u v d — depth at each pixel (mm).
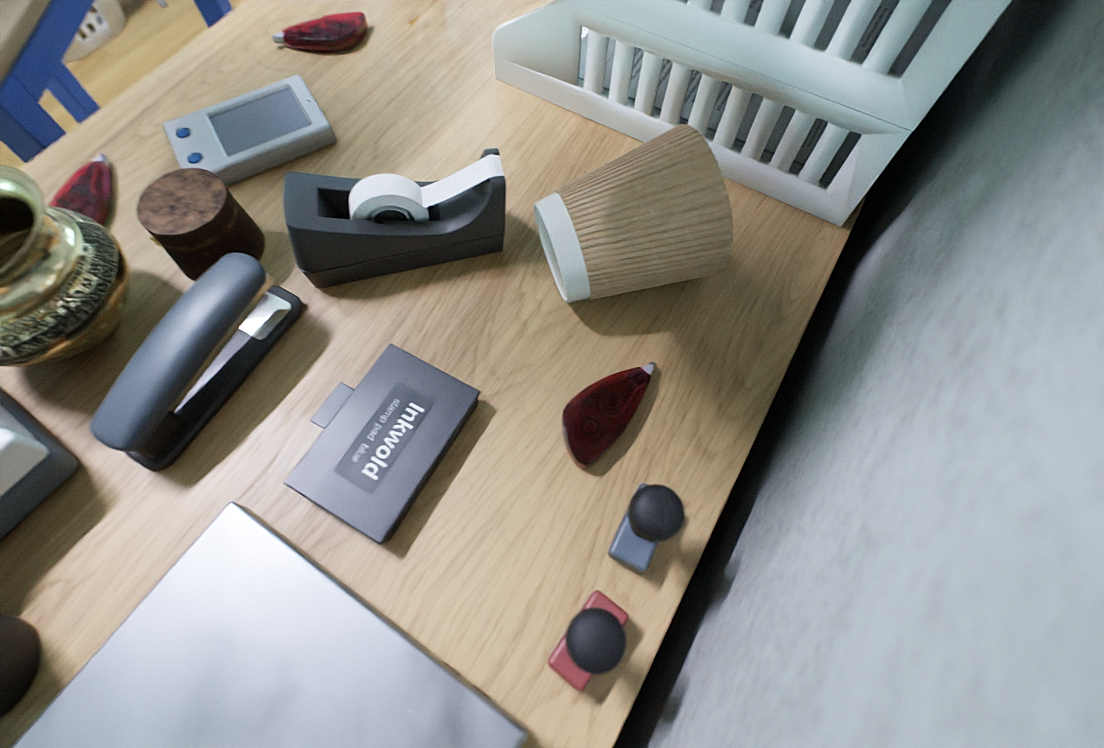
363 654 289
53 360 349
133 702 279
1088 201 173
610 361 386
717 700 250
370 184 372
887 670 146
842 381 326
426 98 498
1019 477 137
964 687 119
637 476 352
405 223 387
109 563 329
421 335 395
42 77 542
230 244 393
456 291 411
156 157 467
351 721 276
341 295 409
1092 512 111
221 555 310
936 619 138
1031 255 189
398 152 470
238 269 348
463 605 319
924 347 236
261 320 389
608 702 299
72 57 1614
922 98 336
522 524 339
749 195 451
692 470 354
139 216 371
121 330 396
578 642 253
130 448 320
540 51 458
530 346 391
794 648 204
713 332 396
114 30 1661
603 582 325
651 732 321
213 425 366
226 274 345
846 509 225
